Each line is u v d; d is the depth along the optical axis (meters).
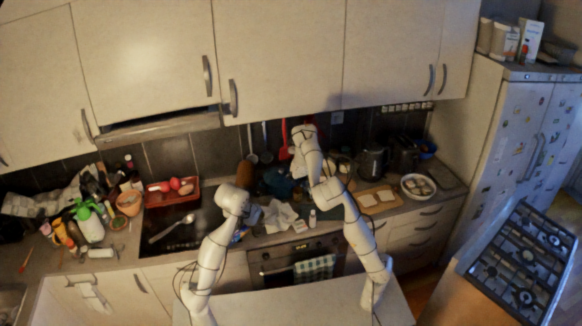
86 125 1.227
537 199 2.324
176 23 1.142
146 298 1.665
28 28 0.909
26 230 1.559
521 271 1.311
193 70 1.280
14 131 1.120
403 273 2.403
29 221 1.515
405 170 1.992
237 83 1.372
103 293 1.555
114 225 1.647
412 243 2.049
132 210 1.684
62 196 1.529
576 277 2.088
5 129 1.095
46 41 0.972
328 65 1.436
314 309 1.357
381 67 1.511
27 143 1.180
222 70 1.318
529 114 1.595
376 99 1.614
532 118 1.627
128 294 1.608
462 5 1.394
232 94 1.365
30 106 1.093
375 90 1.581
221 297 1.411
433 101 2.163
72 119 1.214
